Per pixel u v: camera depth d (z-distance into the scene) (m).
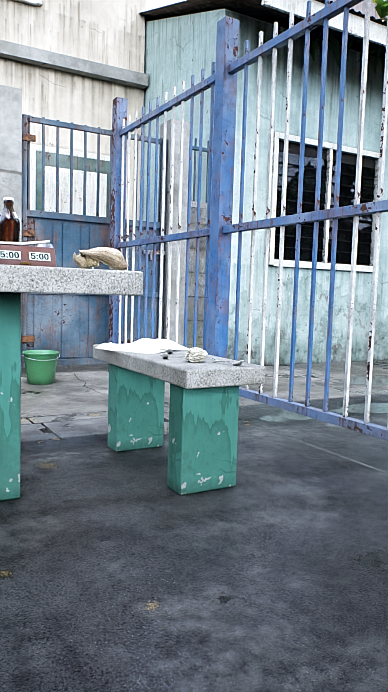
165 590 1.280
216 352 3.252
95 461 2.228
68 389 3.813
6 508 1.727
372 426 2.269
